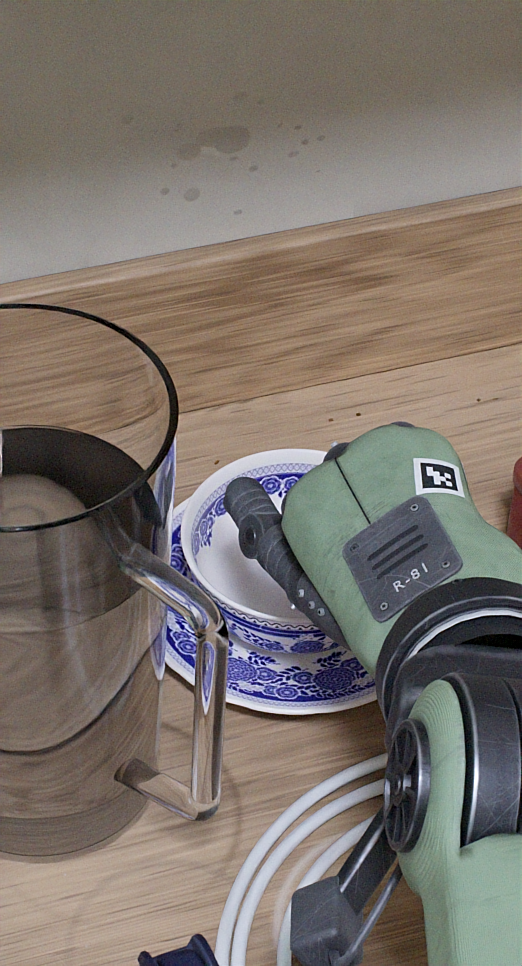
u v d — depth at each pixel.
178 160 0.923
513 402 1.026
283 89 0.914
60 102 0.883
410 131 0.952
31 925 0.825
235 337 0.990
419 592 0.711
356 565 0.735
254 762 0.880
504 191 0.990
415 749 0.615
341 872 0.685
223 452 0.999
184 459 0.995
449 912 0.589
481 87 0.947
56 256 0.939
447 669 0.663
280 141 0.933
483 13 0.918
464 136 0.964
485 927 0.577
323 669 0.905
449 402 1.025
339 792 0.871
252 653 0.911
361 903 0.683
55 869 0.843
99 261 0.949
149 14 0.866
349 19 0.899
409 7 0.904
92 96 0.886
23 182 0.906
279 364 1.011
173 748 0.884
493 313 1.031
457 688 0.622
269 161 0.939
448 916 0.589
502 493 0.986
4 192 0.906
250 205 0.953
